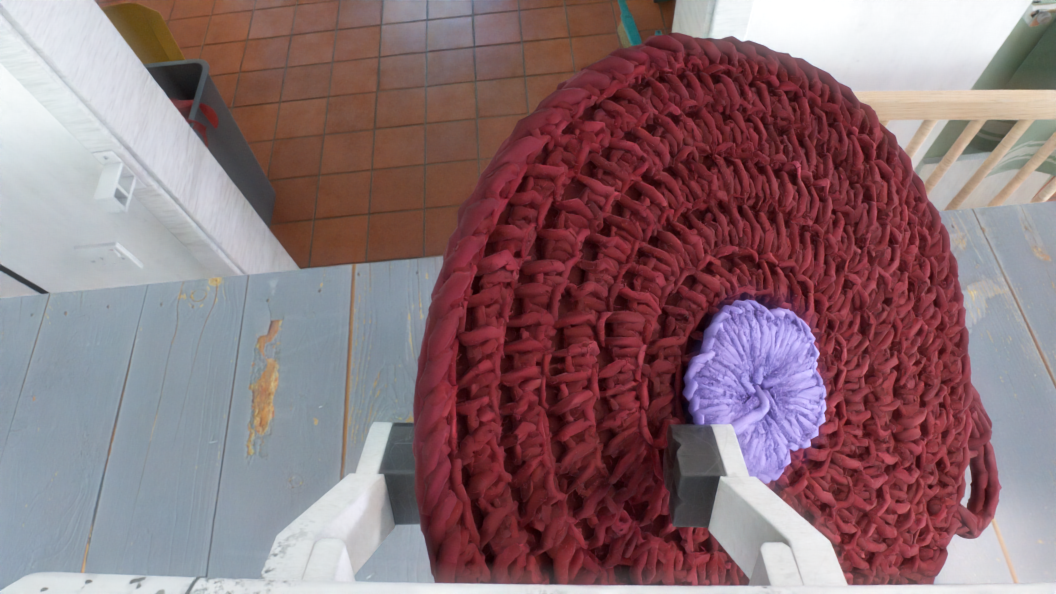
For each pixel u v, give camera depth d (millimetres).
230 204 1263
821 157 184
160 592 105
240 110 2002
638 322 157
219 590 105
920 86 975
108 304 688
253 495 581
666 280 163
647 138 159
